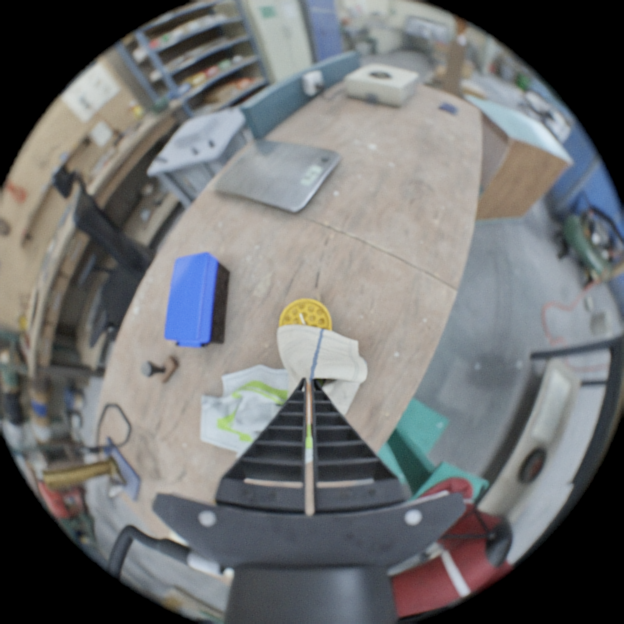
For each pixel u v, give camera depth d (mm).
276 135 508
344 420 125
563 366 717
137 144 860
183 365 389
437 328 333
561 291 998
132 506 320
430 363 1128
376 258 377
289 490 74
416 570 142
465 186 384
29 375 818
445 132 435
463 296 1175
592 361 743
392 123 464
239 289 404
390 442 977
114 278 1073
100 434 388
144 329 425
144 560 853
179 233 470
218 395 365
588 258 702
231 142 720
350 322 359
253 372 355
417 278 357
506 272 1146
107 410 399
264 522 53
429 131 442
